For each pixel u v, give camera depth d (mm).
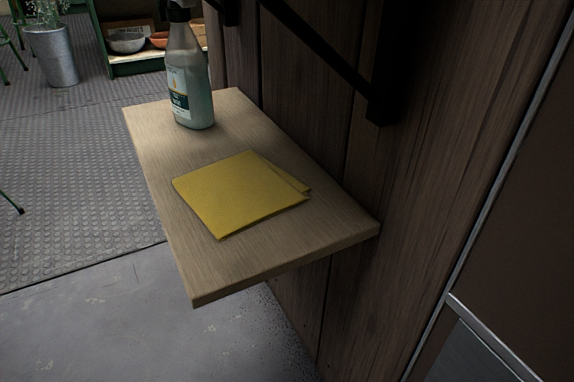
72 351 859
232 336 897
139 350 864
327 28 430
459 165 311
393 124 372
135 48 2244
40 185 1370
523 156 238
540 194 234
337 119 467
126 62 2270
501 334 295
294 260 390
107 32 2342
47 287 1004
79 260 1078
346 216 443
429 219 363
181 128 616
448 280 371
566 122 209
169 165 526
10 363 833
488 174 288
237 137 593
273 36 562
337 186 491
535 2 223
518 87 247
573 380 248
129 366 833
